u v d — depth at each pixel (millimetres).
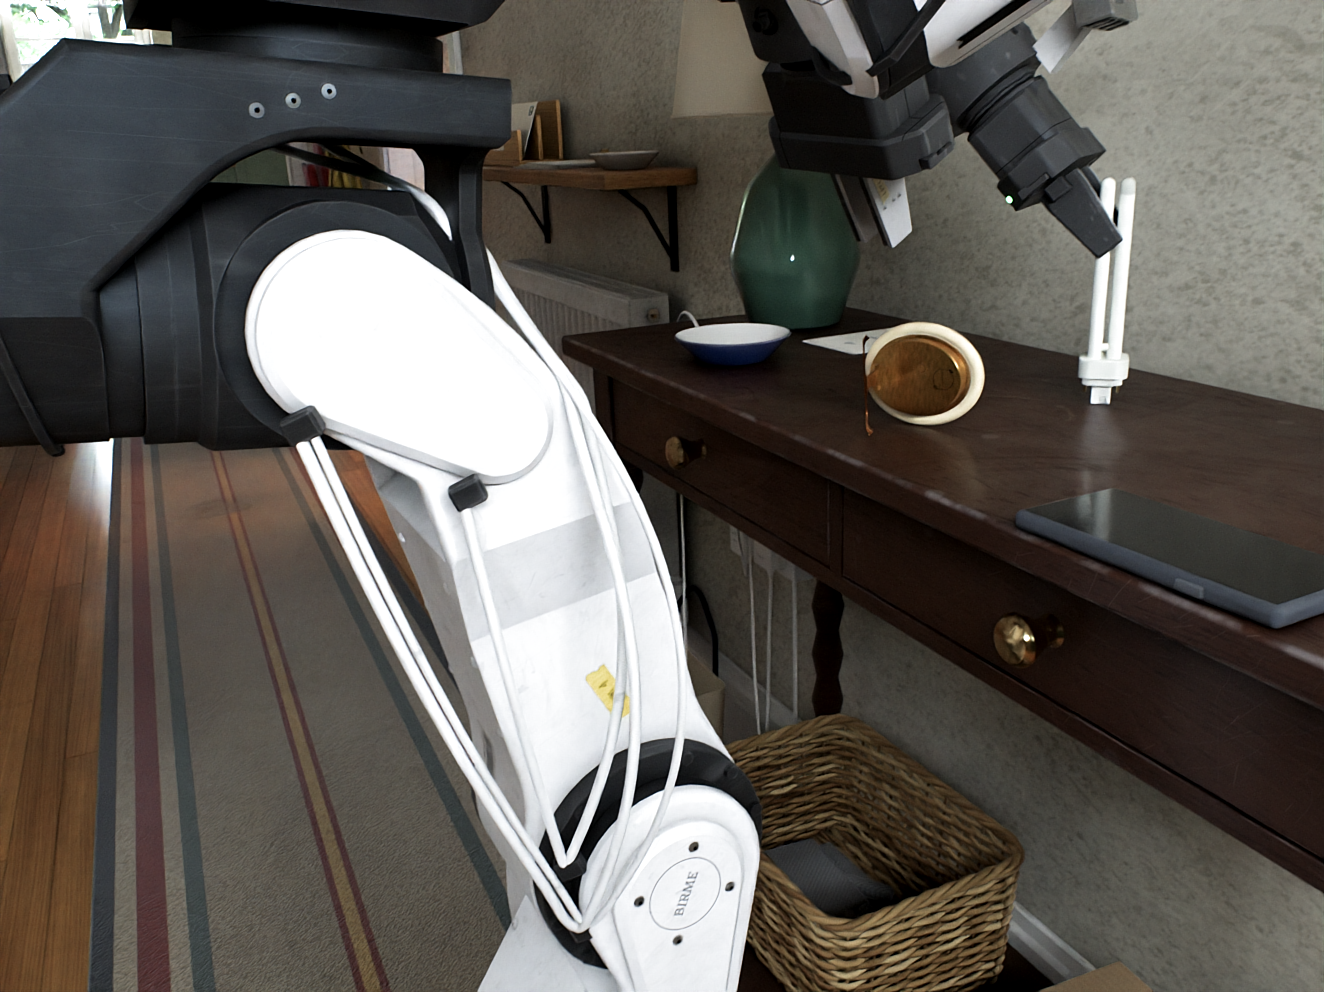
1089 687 605
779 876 1083
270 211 481
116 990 1415
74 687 2232
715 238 1645
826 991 1145
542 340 529
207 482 3536
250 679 2221
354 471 3600
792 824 1378
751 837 642
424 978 1412
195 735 2019
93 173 428
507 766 628
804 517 856
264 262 472
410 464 503
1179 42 878
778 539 901
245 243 467
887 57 344
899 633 1378
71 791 1870
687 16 1092
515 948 735
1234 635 478
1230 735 524
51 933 1531
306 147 4497
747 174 1527
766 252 1138
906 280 1246
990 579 665
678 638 510
